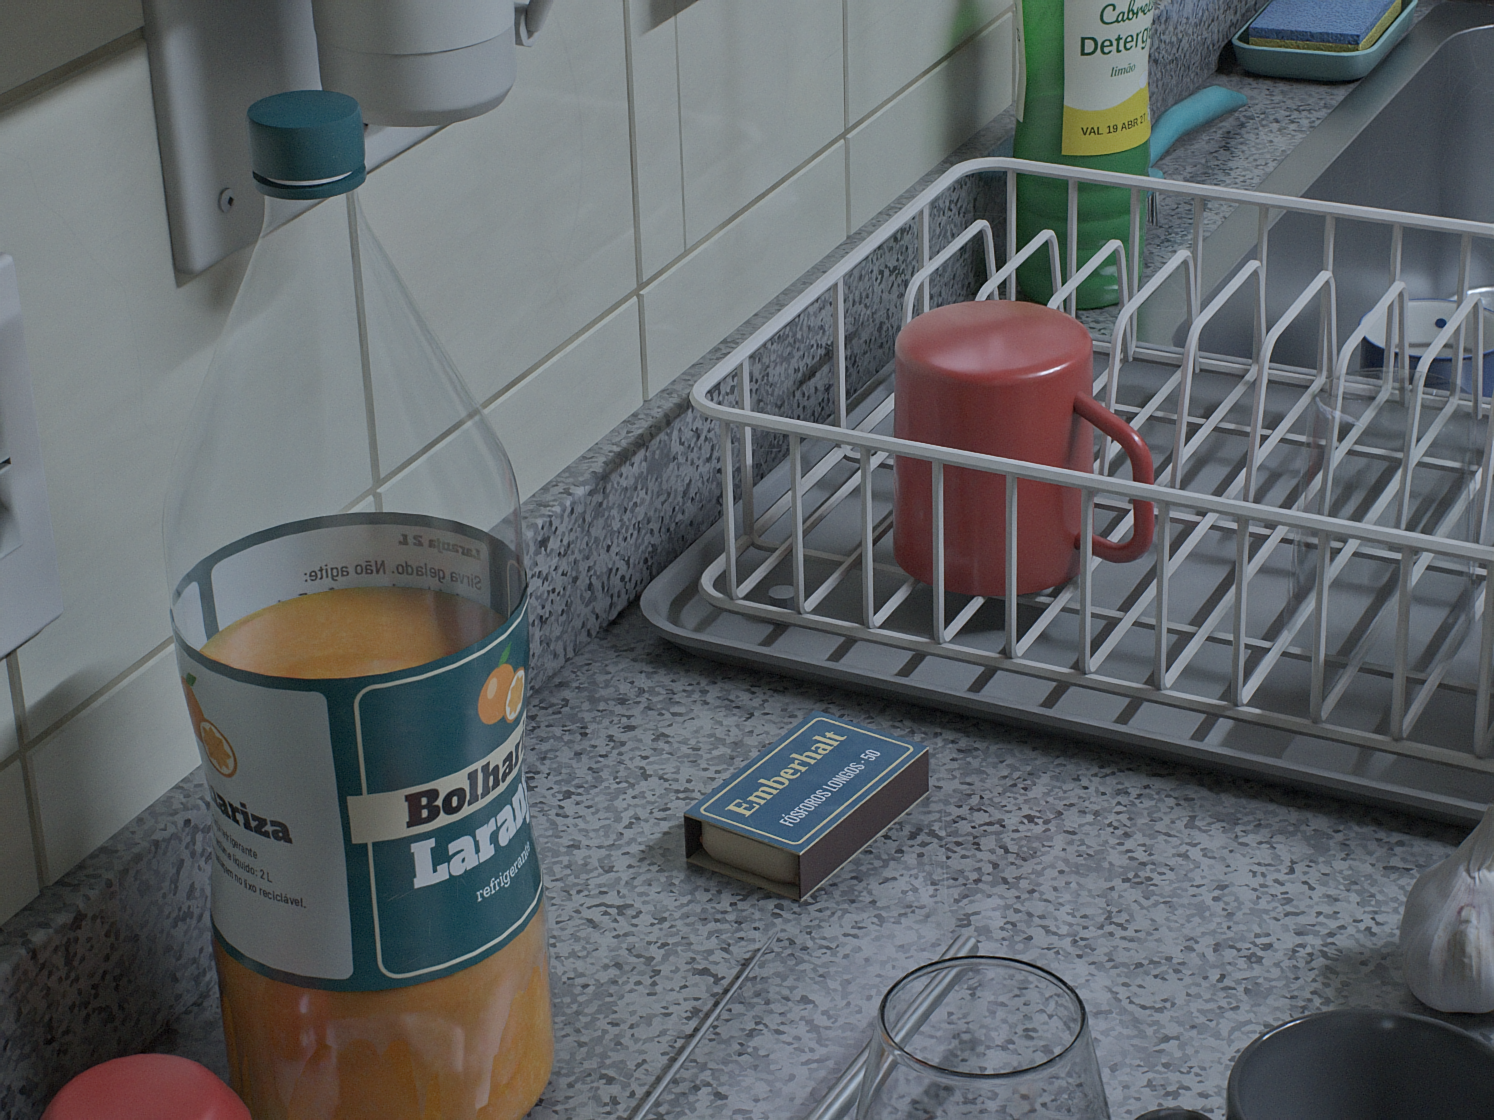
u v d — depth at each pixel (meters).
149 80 1.005
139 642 1.053
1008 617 1.234
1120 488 1.187
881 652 1.291
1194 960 1.101
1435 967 1.049
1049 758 1.221
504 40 1.012
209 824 1.081
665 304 1.351
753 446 1.418
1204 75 1.893
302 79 1.067
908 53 1.535
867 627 1.268
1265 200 1.434
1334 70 1.876
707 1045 1.065
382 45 0.992
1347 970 1.094
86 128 0.981
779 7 1.399
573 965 1.108
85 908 1.026
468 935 0.978
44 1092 1.024
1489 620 1.143
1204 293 1.611
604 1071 1.054
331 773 0.938
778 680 1.279
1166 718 1.239
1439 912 1.055
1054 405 1.256
